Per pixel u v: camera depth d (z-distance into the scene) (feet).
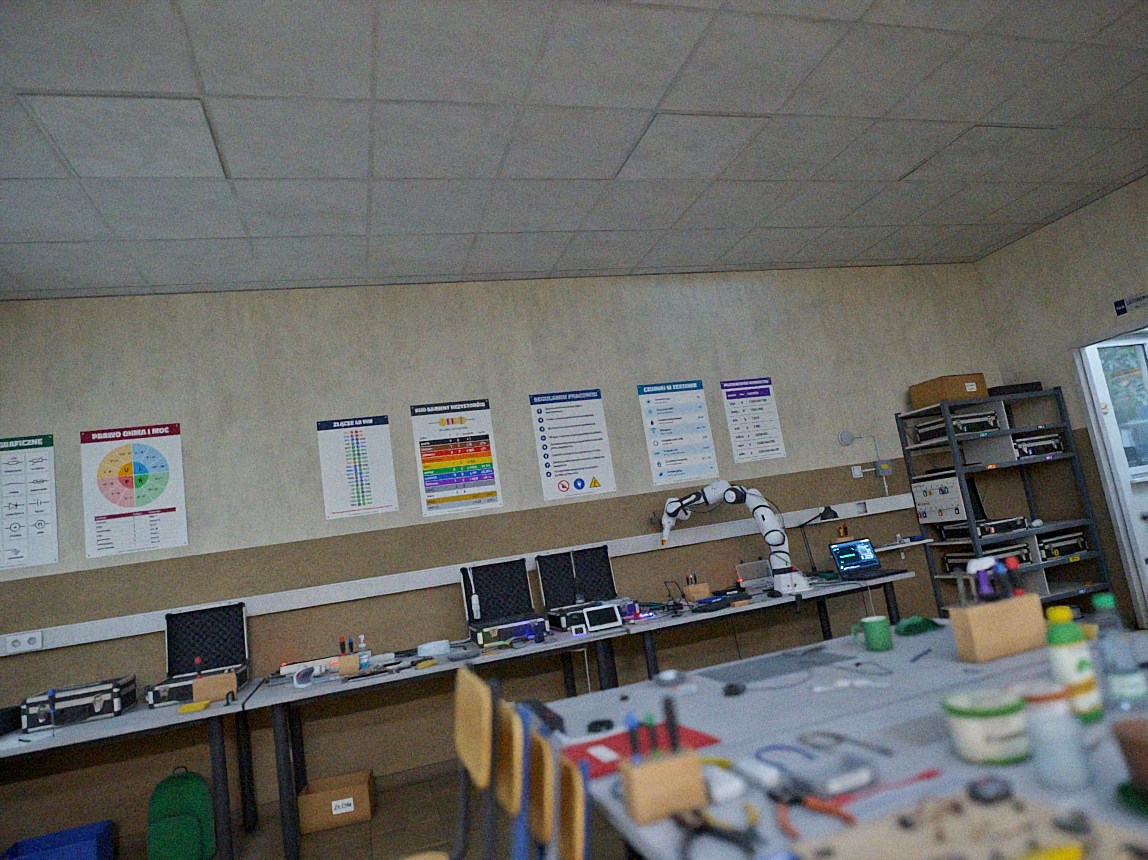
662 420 16.524
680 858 3.419
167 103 8.659
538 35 8.533
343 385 14.690
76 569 12.776
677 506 14.938
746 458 16.947
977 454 18.307
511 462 15.366
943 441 17.261
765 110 10.884
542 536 15.251
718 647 15.882
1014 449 17.311
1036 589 17.072
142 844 12.259
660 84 9.847
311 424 14.371
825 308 18.426
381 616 14.058
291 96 8.925
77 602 12.686
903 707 5.361
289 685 11.547
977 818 3.313
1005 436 17.474
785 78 10.146
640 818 3.941
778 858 3.146
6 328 13.180
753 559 16.523
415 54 8.530
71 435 13.151
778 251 16.950
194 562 13.324
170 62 8.037
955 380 17.429
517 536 15.102
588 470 15.797
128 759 12.457
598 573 14.764
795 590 13.672
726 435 16.933
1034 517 18.911
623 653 15.262
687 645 15.691
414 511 14.612
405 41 8.292
